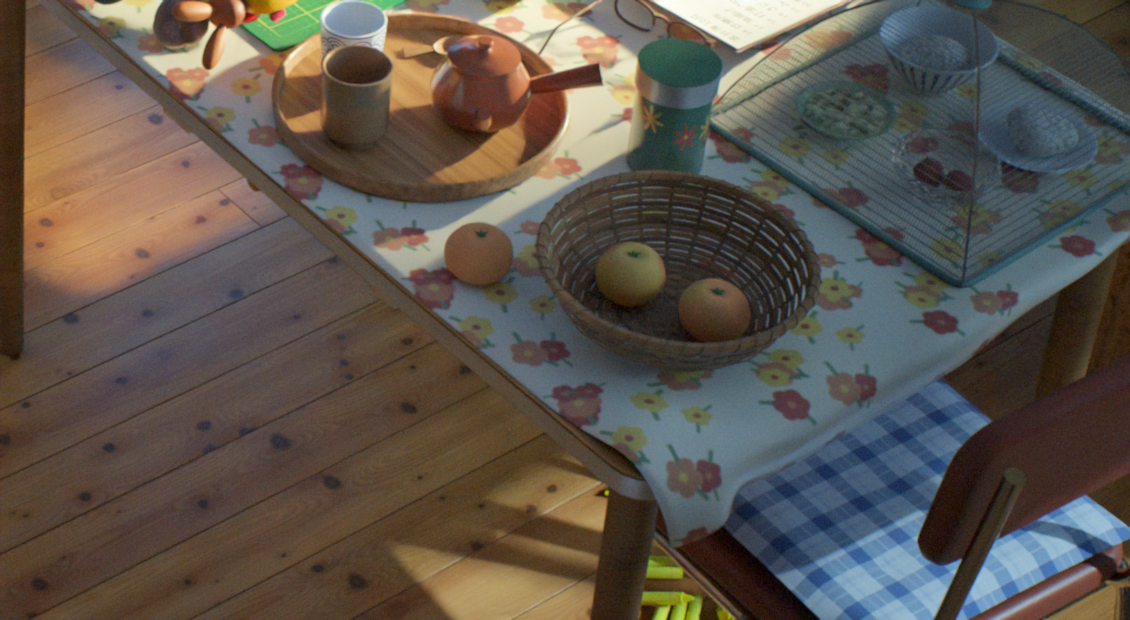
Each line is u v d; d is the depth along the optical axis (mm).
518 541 3075
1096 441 2178
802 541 2401
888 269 2392
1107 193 2482
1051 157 2523
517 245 2417
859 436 2515
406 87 2607
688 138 2460
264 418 3244
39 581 3018
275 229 3548
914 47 2598
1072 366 2666
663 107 2440
